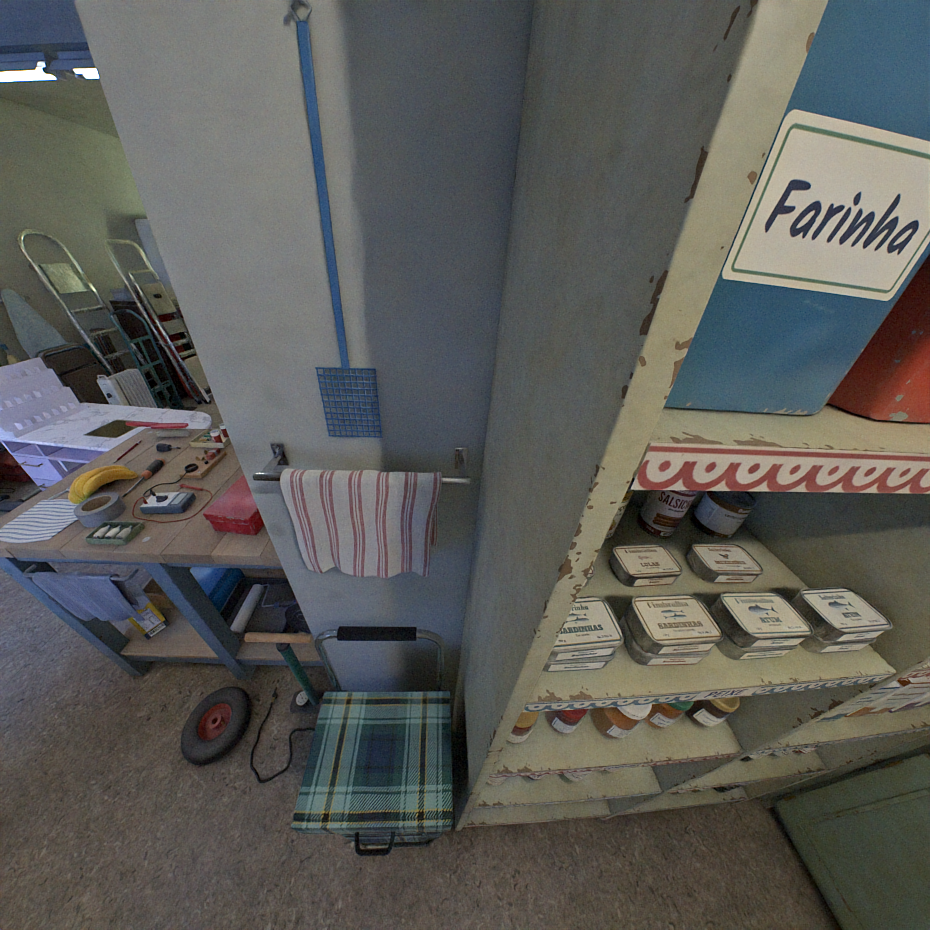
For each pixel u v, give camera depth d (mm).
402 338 424
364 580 719
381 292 391
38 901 780
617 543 521
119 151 3183
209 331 405
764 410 179
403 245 363
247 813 987
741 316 147
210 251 355
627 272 125
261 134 300
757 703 528
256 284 378
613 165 134
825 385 170
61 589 884
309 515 495
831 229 126
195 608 1012
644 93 111
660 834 995
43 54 1342
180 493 987
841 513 420
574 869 927
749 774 772
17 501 2084
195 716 1138
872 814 747
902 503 356
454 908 854
